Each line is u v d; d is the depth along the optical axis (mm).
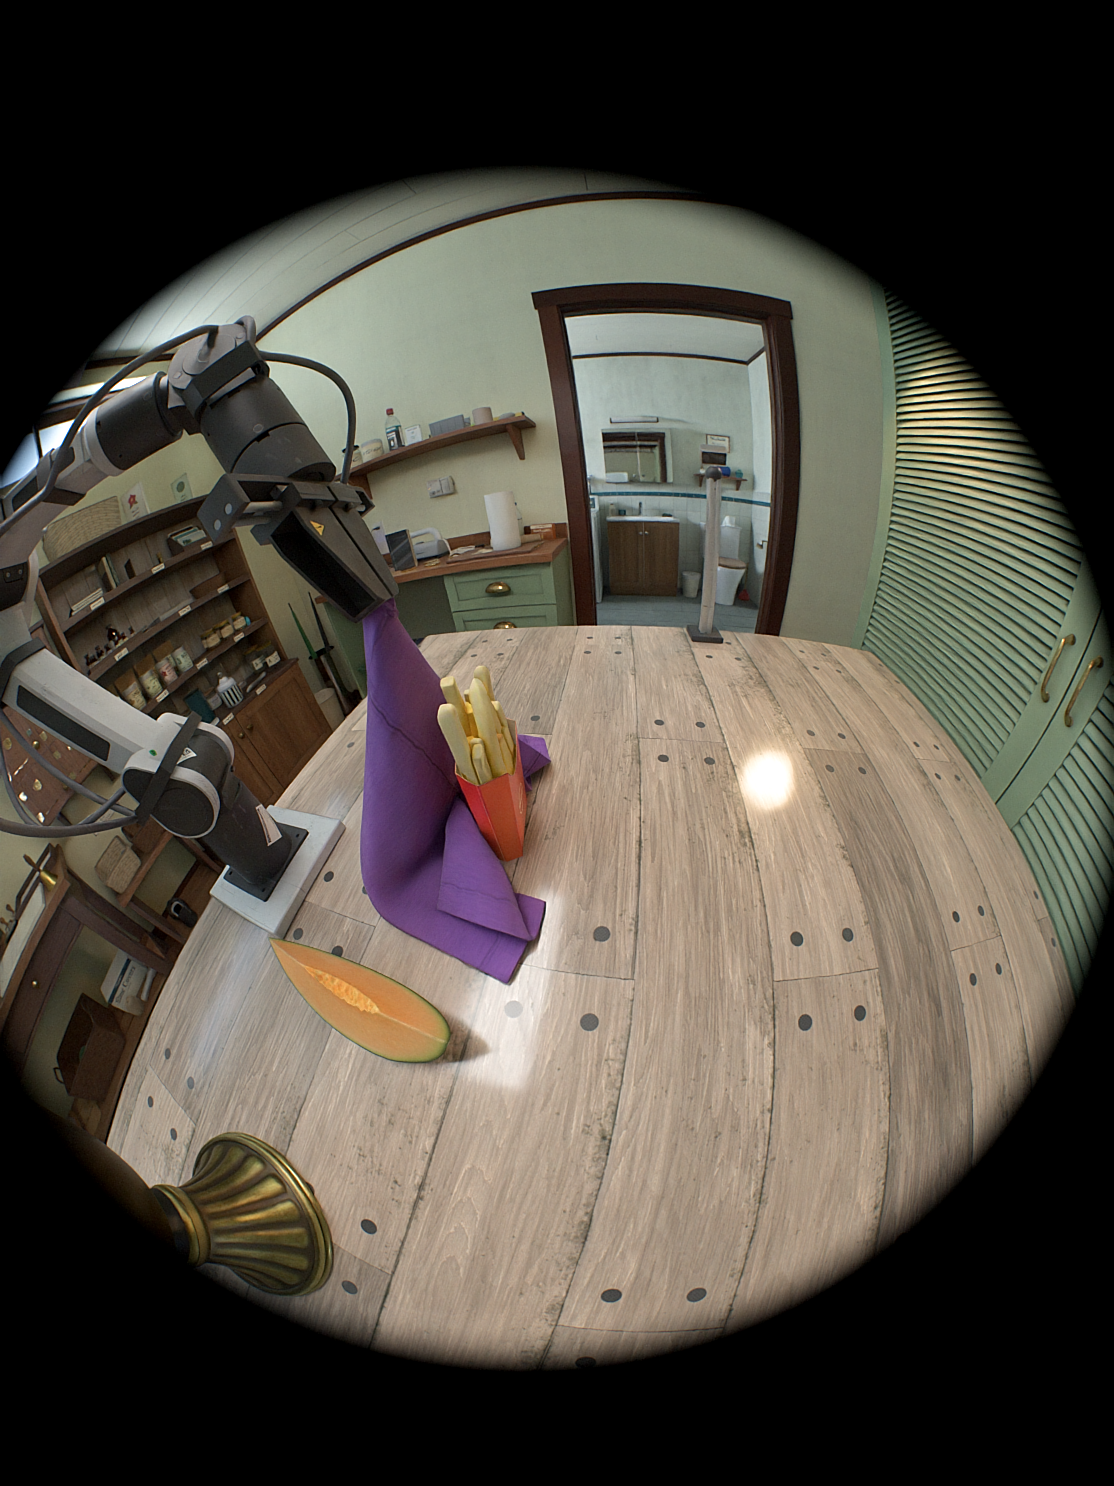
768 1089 124
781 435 781
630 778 341
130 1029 535
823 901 206
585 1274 54
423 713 233
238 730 1305
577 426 1025
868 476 709
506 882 243
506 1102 153
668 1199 88
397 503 1402
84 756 621
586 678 497
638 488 2849
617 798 324
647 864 268
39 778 422
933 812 221
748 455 2218
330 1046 180
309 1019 195
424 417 1067
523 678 521
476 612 1312
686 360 1674
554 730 415
